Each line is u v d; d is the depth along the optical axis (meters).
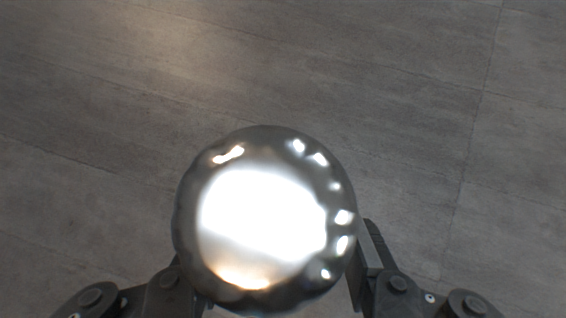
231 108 0.332
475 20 0.324
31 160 0.344
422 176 0.301
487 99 0.308
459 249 0.286
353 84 0.324
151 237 0.316
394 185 0.302
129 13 0.366
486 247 0.284
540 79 0.307
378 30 0.332
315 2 0.345
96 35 0.364
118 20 0.365
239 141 0.051
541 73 0.308
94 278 0.314
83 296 0.064
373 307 0.068
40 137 0.348
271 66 0.336
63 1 0.378
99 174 0.333
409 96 0.316
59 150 0.343
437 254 0.287
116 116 0.343
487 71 0.313
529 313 0.272
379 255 0.088
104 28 0.365
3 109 0.359
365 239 0.090
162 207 0.320
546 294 0.273
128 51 0.357
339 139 0.315
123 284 0.310
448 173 0.299
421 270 0.286
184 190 0.050
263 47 0.341
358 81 0.324
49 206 0.332
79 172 0.336
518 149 0.297
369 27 0.334
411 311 0.064
